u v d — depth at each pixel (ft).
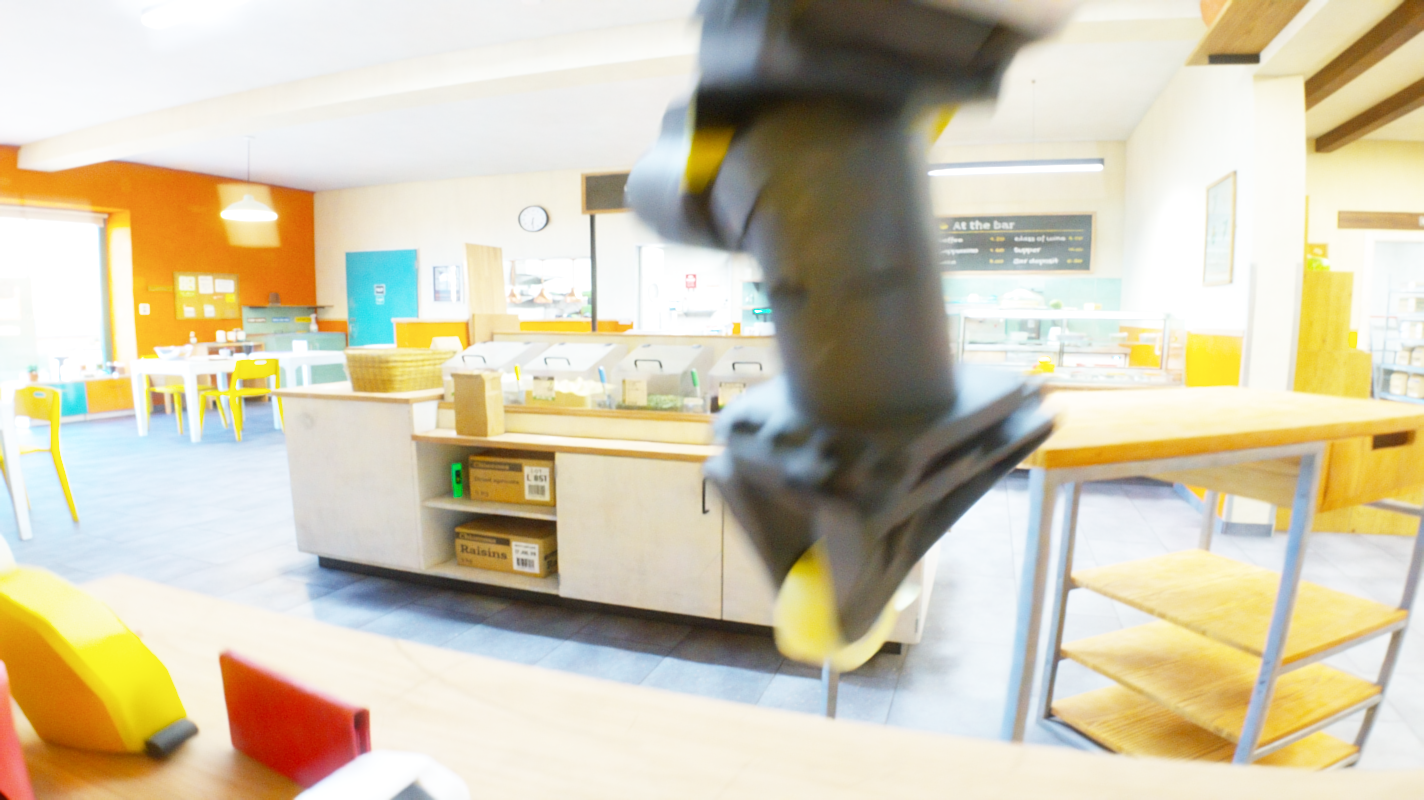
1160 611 4.457
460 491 8.093
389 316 27.424
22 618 1.012
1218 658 4.933
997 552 9.576
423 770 0.908
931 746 1.200
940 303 0.696
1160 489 13.040
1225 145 10.694
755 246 0.691
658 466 6.828
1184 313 13.169
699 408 7.202
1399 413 3.881
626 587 7.105
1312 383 9.907
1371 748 4.568
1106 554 9.421
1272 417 3.734
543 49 12.519
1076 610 7.575
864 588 0.798
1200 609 4.456
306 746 1.011
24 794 0.803
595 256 8.373
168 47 11.931
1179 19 9.534
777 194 0.633
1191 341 12.625
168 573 8.247
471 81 13.053
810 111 0.609
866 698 5.816
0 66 11.607
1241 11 7.617
